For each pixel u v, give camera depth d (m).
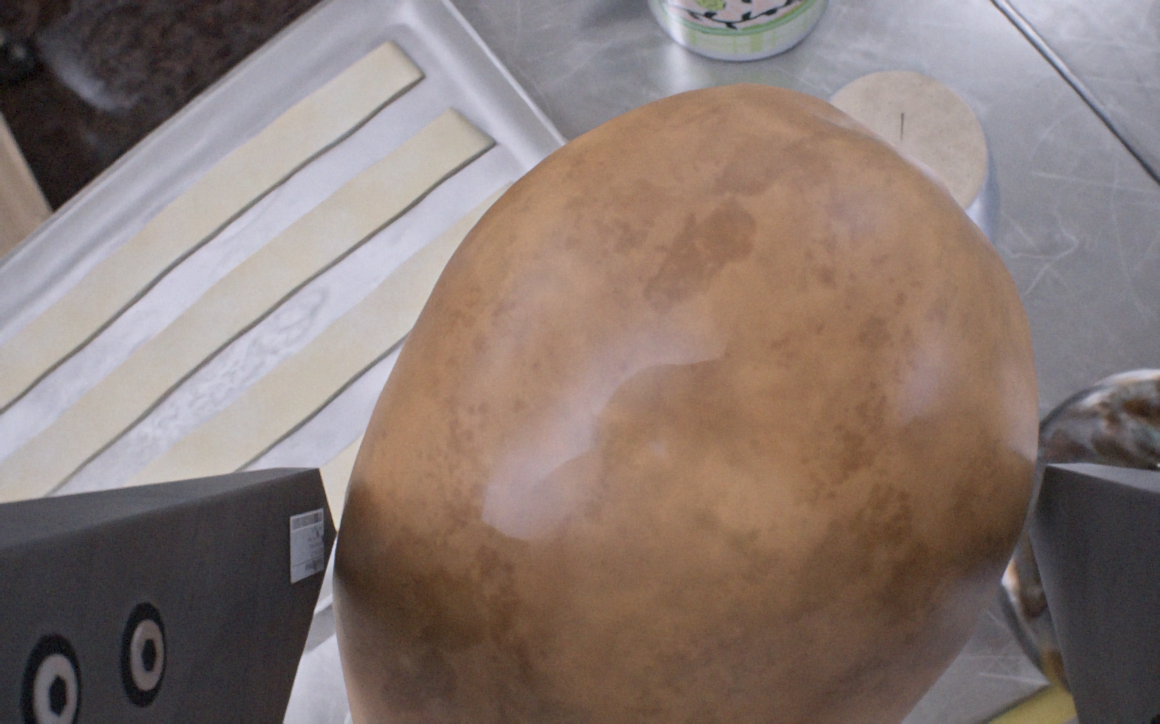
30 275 0.514
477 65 0.501
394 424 0.129
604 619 0.113
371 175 0.500
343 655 0.136
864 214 0.114
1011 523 0.123
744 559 0.111
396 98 0.511
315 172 0.509
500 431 0.118
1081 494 0.118
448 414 0.123
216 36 1.526
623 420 0.114
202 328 0.497
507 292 0.124
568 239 0.122
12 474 0.497
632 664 0.114
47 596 0.075
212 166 0.517
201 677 0.101
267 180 0.508
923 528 0.113
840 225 0.113
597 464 0.114
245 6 1.529
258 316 0.494
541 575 0.115
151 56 1.536
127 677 0.086
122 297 0.506
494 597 0.117
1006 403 0.117
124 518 0.088
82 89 1.543
